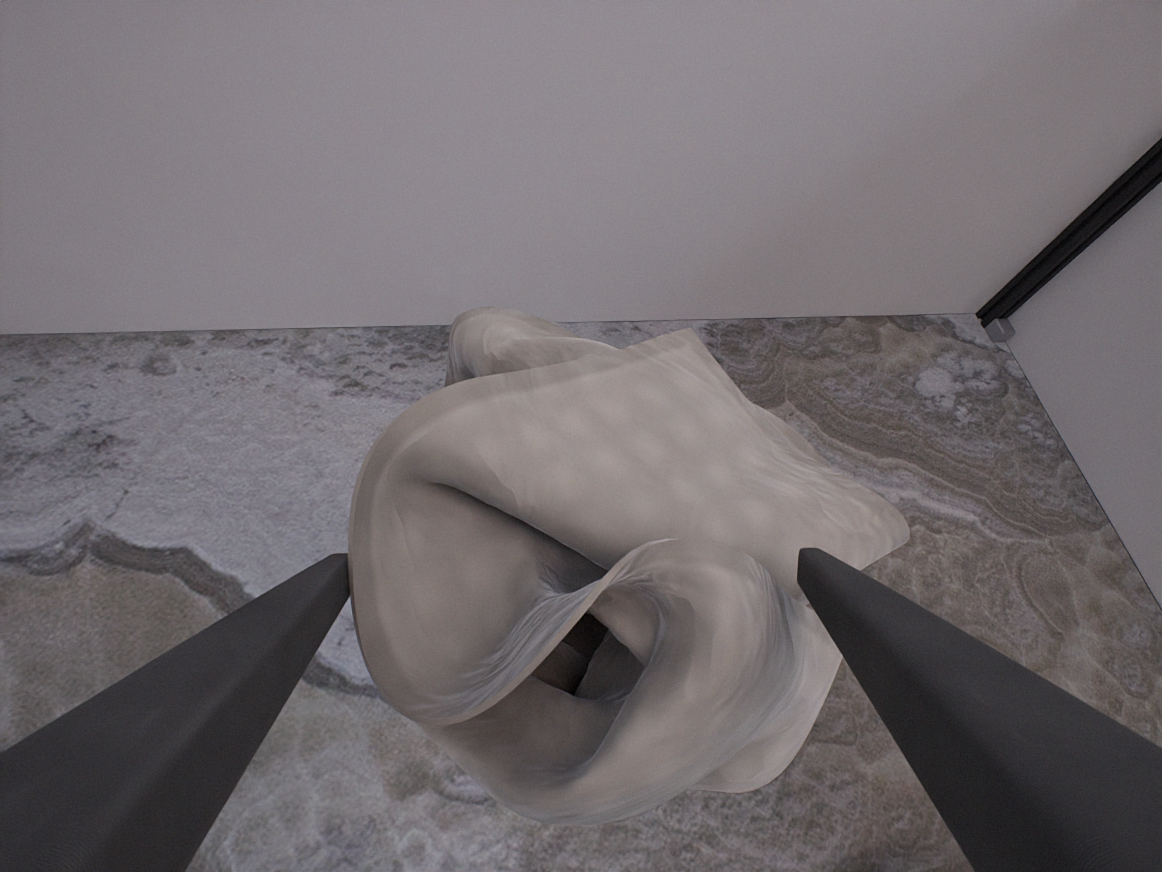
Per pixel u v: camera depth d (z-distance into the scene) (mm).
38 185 415
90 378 509
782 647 137
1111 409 655
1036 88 508
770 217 569
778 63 446
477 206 497
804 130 497
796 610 148
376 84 403
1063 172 595
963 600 583
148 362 525
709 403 188
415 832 416
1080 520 657
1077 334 682
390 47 386
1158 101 545
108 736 82
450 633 148
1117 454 653
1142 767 76
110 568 449
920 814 488
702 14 407
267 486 499
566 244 548
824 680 155
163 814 78
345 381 555
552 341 199
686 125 473
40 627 425
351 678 449
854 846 468
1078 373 684
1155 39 491
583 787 123
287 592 124
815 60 449
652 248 572
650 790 127
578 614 116
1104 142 573
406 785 427
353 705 442
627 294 618
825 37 436
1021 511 646
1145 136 577
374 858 405
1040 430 704
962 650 102
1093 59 495
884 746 506
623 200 520
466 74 409
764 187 538
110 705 88
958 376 716
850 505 172
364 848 406
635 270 592
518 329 211
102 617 435
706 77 444
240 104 397
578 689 154
